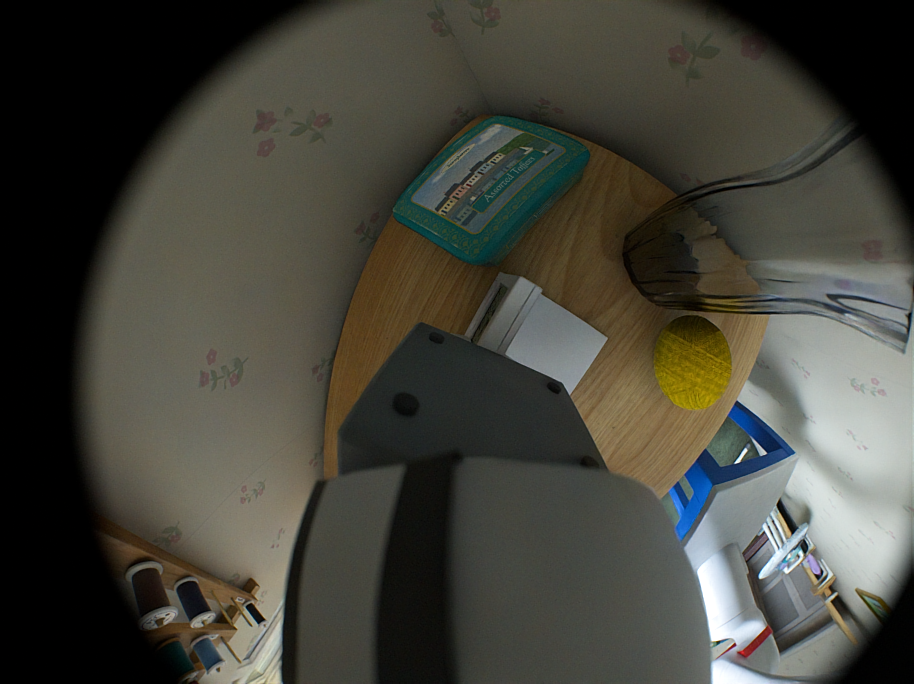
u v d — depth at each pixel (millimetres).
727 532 201
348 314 215
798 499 324
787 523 739
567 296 185
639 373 195
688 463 214
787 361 183
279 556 184
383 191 156
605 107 69
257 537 126
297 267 124
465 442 51
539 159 106
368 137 73
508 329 107
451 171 116
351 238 169
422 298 201
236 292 63
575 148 97
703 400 136
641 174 129
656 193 134
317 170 63
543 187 115
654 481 226
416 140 121
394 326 213
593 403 209
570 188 148
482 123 94
